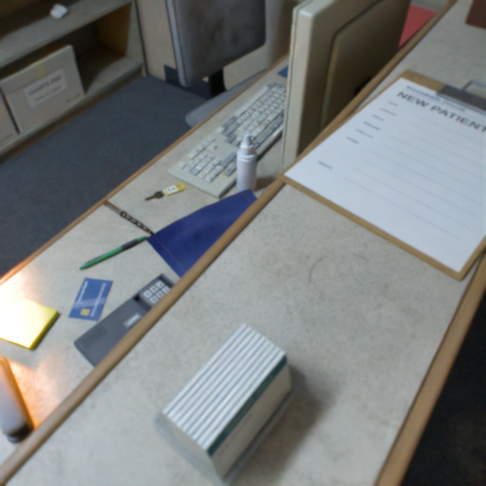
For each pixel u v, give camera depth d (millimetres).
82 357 768
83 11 2234
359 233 498
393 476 345
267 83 1268
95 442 360
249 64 2233
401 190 535
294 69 736
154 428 367
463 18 820
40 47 2189
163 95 2565
